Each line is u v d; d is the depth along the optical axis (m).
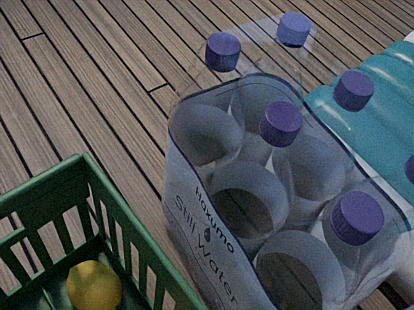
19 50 0.725
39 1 0.820
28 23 0.773
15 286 0.482
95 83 0.707
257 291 0.339
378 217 0.251
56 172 0.352
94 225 0.546
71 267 0.499
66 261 0.484
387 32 0.970
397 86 0.719
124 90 0.708
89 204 0.563
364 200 0.257
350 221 0.246
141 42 0.795
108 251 0.504
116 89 0.706
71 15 0.810
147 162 0.623
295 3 0.981
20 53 0.721
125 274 0.483
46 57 0.725
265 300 0.330
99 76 0.719
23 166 0.583
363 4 1.033
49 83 0.689
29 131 0.621
